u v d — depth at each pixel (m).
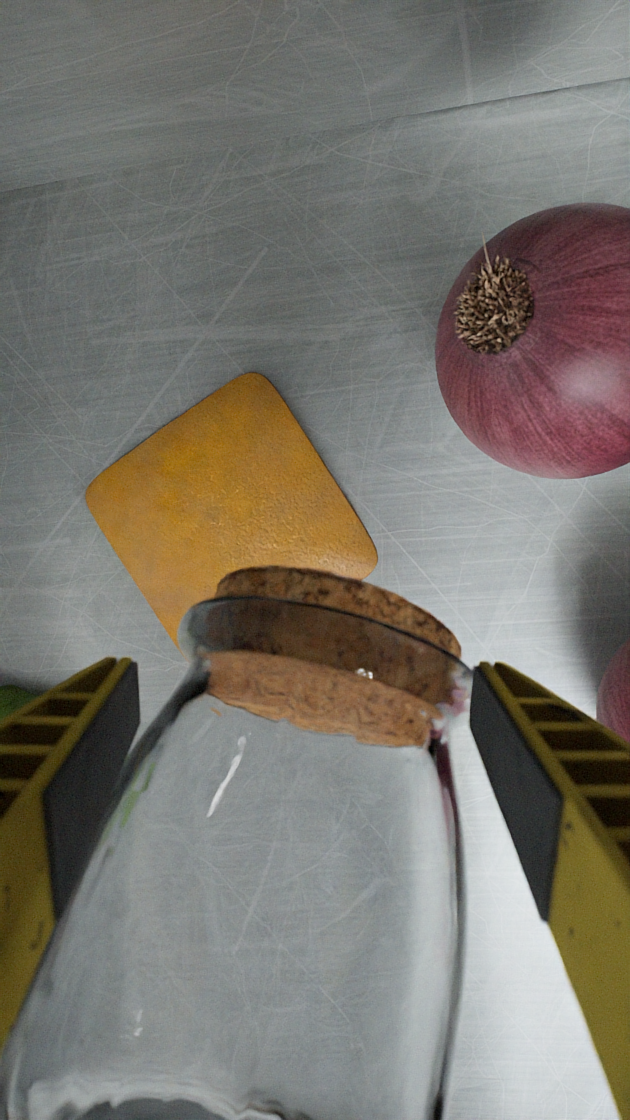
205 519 0.259
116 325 0.260
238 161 0.246
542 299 0.169
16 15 0.163
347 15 0.176
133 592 0.272
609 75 0.219
